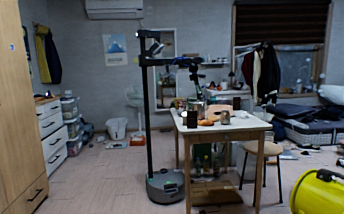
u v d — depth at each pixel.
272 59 2.684
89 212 1.690
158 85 3.526
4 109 1.382
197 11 3.450
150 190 1.771
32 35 2.811
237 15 3.475
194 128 1.381
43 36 3.098
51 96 2.379
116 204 1.776
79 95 3.583
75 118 2.739
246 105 3.842
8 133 1.408
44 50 3.107
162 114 3.759
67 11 3.306
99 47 3.450
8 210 1.372
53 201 1.849
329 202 1.206
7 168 1.382
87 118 3.673
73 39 3.396
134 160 2.601
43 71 2.983
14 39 1.519
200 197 1.780
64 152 2.592
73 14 3.321
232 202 1.719
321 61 3.819
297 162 2.395
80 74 3.514
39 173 1.753
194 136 1.390
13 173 1.437
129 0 3.149
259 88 2.705
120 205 1.761
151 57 1.535
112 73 3.550
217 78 3.701
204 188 1.906
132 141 3.063
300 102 3.908
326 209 1.205
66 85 3.534
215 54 3.613
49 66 3.148
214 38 3.558
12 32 1.501
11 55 1.478
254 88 2.809
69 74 3.501
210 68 3.656
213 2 3.440
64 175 2.297
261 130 1.408
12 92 1.469
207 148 2.277
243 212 1.625
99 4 3.130
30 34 2.766
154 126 3.793
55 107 2.329
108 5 3.143
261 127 1.363
